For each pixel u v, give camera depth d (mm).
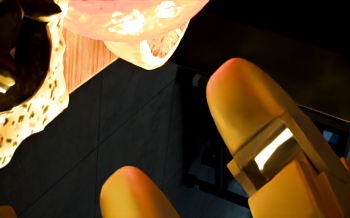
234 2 620
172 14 255
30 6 219
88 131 2371
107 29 256
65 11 250
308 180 188
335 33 590
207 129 3591
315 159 198
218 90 224
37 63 224
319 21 591
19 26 216
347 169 209
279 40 580
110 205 243
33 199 2176
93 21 252
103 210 246
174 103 3032
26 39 224
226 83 223
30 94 224
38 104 255
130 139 2724
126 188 242
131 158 2798
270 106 211
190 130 3349
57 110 270
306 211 180
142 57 347
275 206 190
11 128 243
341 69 566
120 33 259
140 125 2769
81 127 2315
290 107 215
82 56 357
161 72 2783
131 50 346
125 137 2674
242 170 213
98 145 2480
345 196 189
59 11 223
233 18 593
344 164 211
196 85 2943
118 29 256
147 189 242
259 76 221
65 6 247
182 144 3311
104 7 245
